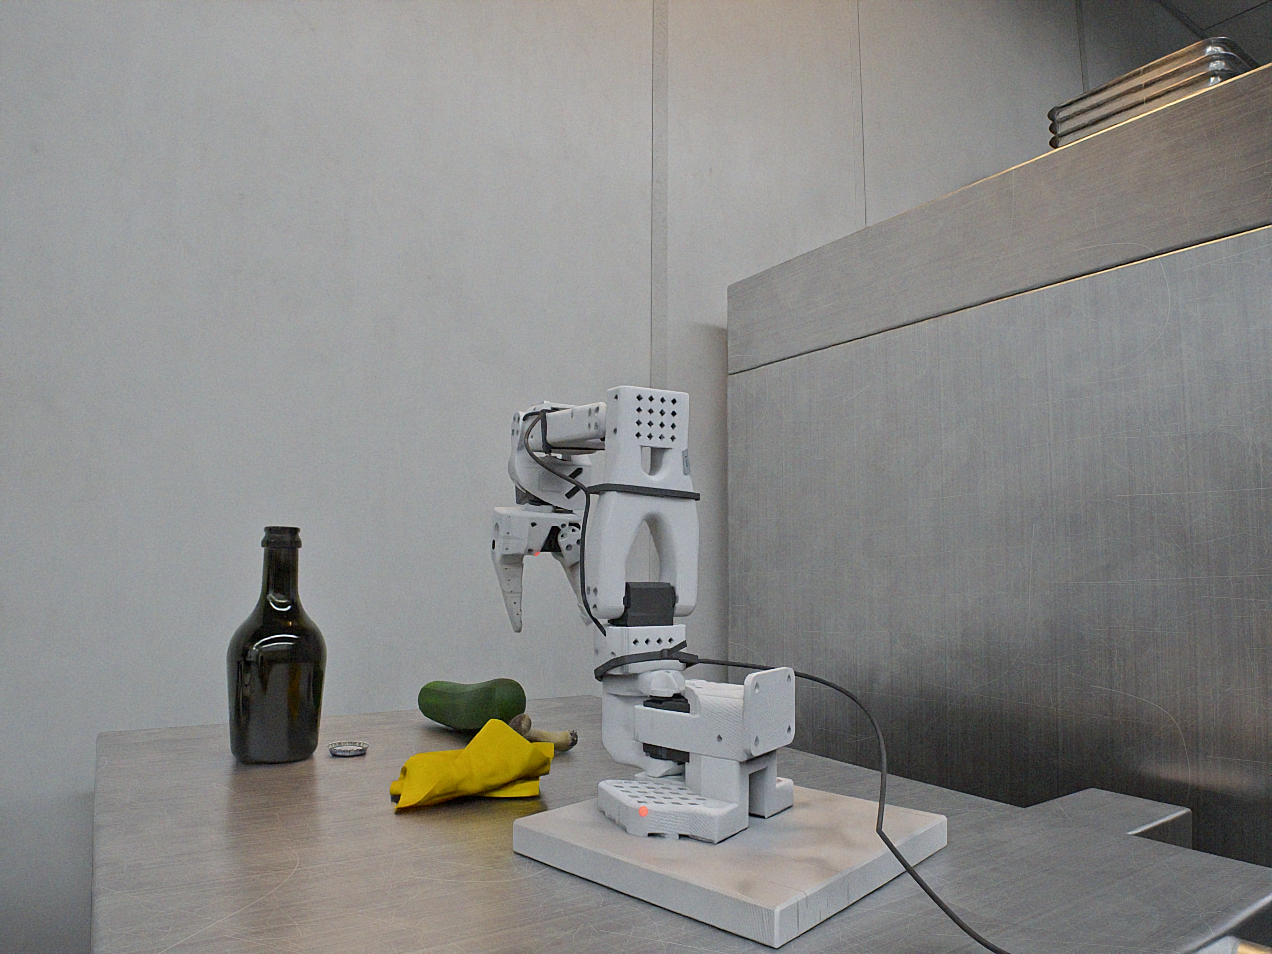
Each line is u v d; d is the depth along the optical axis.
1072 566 0.735
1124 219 0.709
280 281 0.899
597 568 0.502
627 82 1.174
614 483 0.504
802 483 1.030
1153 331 0.685
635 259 1.159
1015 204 0.800
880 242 0.944
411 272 0.982
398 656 0.942
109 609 0.790
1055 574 0.748
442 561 0.978
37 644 0.755
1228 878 0.402
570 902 0.385
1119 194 0.713
